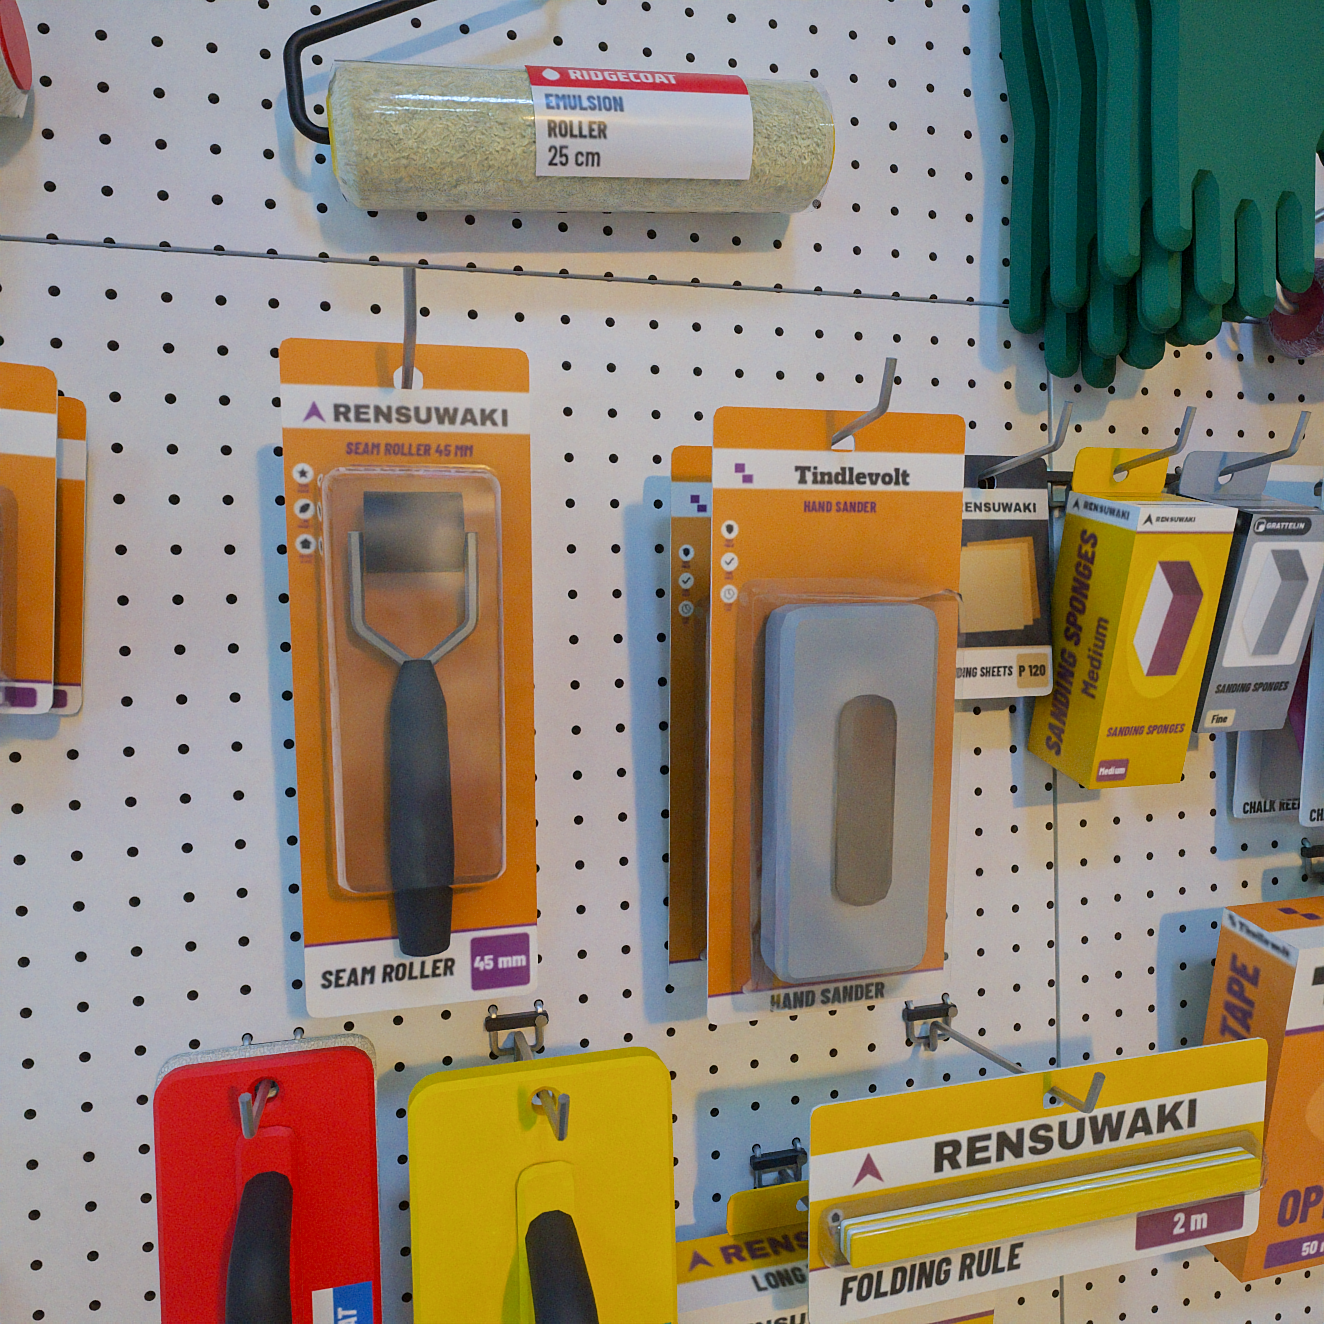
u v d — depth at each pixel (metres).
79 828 0.510
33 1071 0.507
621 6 0.572
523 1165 0.466
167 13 0.513
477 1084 0.461
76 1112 0.512
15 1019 0.504
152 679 0.517
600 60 0.569
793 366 0.603
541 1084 0.467
